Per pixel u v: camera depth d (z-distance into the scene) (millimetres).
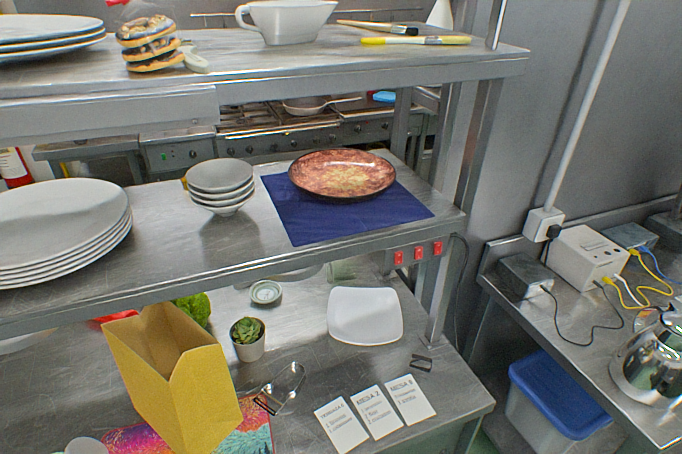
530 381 1346
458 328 1435
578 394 1308
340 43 646
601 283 1214
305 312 1117
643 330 895
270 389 917
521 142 1040
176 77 459
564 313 1130
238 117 2415
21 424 840
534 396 1295
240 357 971
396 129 976
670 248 1396
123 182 2438
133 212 764
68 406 875
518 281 1173
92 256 609
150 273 619
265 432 831
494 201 1128
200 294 1019
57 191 734
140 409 834
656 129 1230
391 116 2616
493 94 668
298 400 895
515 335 1636
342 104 2703
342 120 2496
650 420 869
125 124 447
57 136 443
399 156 1015
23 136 417
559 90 991
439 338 1033
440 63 577
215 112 476
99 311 589
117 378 934
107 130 459
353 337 1035
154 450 797
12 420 847
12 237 621
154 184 858
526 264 1215
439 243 786
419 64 565
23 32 536
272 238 701
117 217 649
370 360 987
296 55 562
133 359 696
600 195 1312
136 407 854
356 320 1085
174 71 474
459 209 793
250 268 651
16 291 582
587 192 1275
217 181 759
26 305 559
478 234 1182
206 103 467
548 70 943
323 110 2736
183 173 2314
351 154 942
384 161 898
